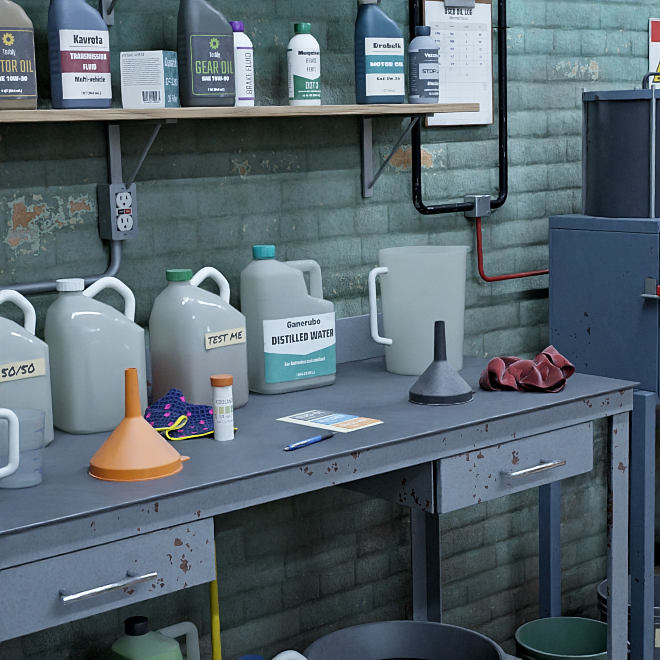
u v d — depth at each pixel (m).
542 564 3.358
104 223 2.581
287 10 2.843
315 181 2.942
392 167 3.083
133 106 2.427
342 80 2.962
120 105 2.607
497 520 3.435
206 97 2.529
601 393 2.612
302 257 2.936
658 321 3.059
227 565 2.888
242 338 2.526
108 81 2.419
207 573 2.051
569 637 3.206
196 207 2.745
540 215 3.430
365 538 3.142
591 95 3.149
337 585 3.099
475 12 3.175
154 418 2.355
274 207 2.873
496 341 3.369
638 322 3.096
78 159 2.562
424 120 3.135
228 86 2.556
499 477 2.461
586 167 3.252
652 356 3.078
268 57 2.824
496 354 3.374
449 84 3.140
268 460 2.147
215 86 2.538
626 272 3.105
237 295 2.839
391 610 3.220
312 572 3.052
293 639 3.028
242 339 2.527
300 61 2.725
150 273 2.689
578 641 3.201
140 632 2.484
